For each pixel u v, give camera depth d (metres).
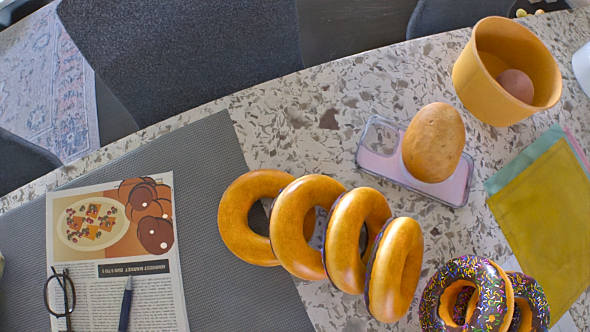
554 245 0.298
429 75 0.370
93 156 0.333
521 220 0.308
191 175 0.325
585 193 0.318
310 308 0.287
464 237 0.308
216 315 0.282
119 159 0.330
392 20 1.540
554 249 0.296
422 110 0.295
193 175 0.325
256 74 0.614
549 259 0.293
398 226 0.234
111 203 0.310
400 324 0.281
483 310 0.205
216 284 0.291
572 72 0.386
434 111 0.283
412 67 0.373
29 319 0.267
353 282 0.229
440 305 0.258
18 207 0.309
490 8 0.670
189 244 0.303
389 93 0.360
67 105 1.369
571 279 0.284
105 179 0.323
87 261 0.289
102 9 0.347
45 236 0.300
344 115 0.350
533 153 0.336
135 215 0.306
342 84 0.362
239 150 0.334
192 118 0.347
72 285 0.277
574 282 0.283
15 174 0.530
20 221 0.304
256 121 0.346
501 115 0.317
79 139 1.309
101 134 1.322
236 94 0.357
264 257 0.269
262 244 0.273
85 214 0.305
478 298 0.238
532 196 0.317
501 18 0.313
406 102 0.356
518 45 0.336
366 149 0.332
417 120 0.292
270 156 0.334
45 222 0.305
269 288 0.291
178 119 0.347
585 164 0.333
